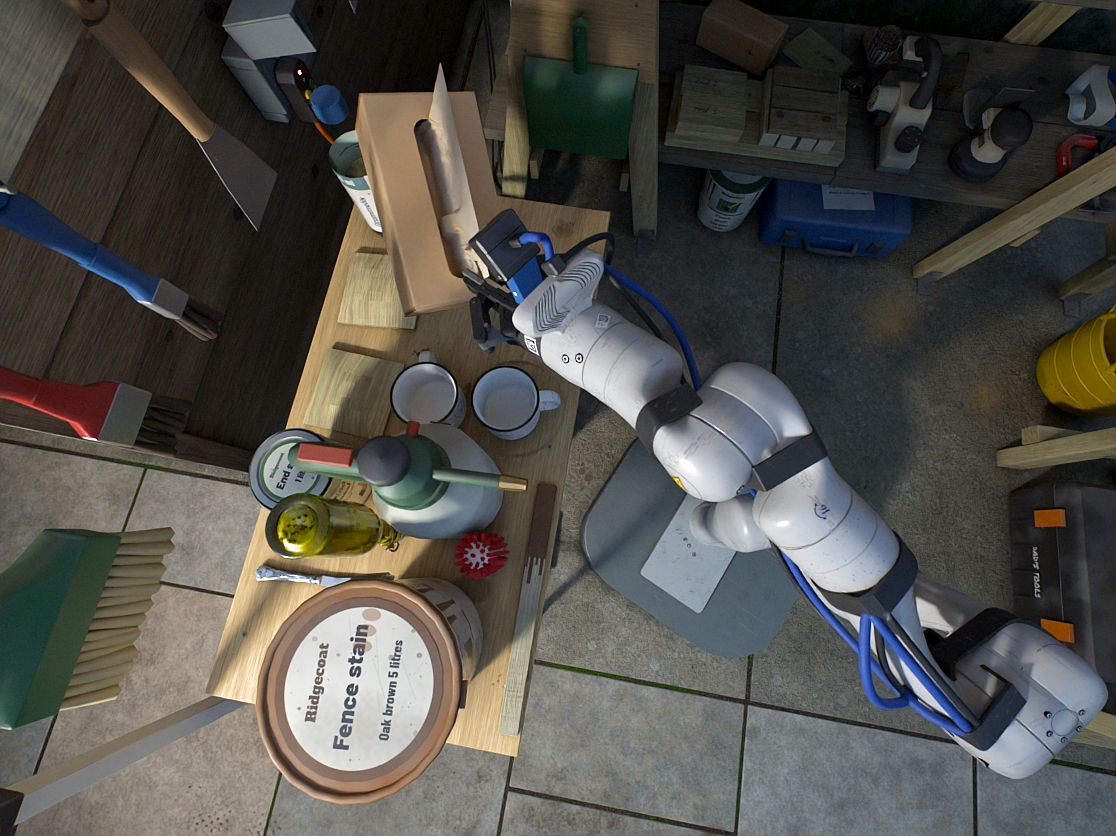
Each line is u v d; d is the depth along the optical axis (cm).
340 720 45.4
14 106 34.0
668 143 130.7
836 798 124.3
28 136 35.1
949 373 149.3
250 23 72.9
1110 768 125.1
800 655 132.0
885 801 124.0
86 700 42.4
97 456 147.1
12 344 58.1
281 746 45.0
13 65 33.6
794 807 124.0
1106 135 130.5
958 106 133.2
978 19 166.3
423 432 54.5
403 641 46.9
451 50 173.2
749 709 129.1
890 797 124.2
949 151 130.0
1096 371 128.7
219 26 78.8
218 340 89.9
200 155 79.2
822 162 128.6
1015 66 136.0
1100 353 126.8
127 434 43.0
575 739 128.1
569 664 132.1
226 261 88.1
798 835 122.6
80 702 41.9
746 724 128.5
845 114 128.6
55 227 35.0
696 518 104.3
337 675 46.3
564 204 164.2
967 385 148.4
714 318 154.3
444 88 47.9
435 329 77.1
